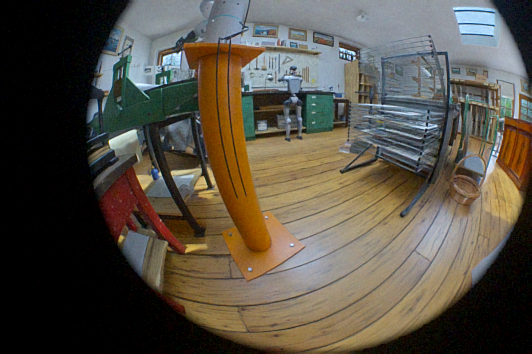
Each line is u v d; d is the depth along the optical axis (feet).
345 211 2.591
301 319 0.437
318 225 2.246
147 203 0.669
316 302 0.733
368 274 1.096
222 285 0.712
